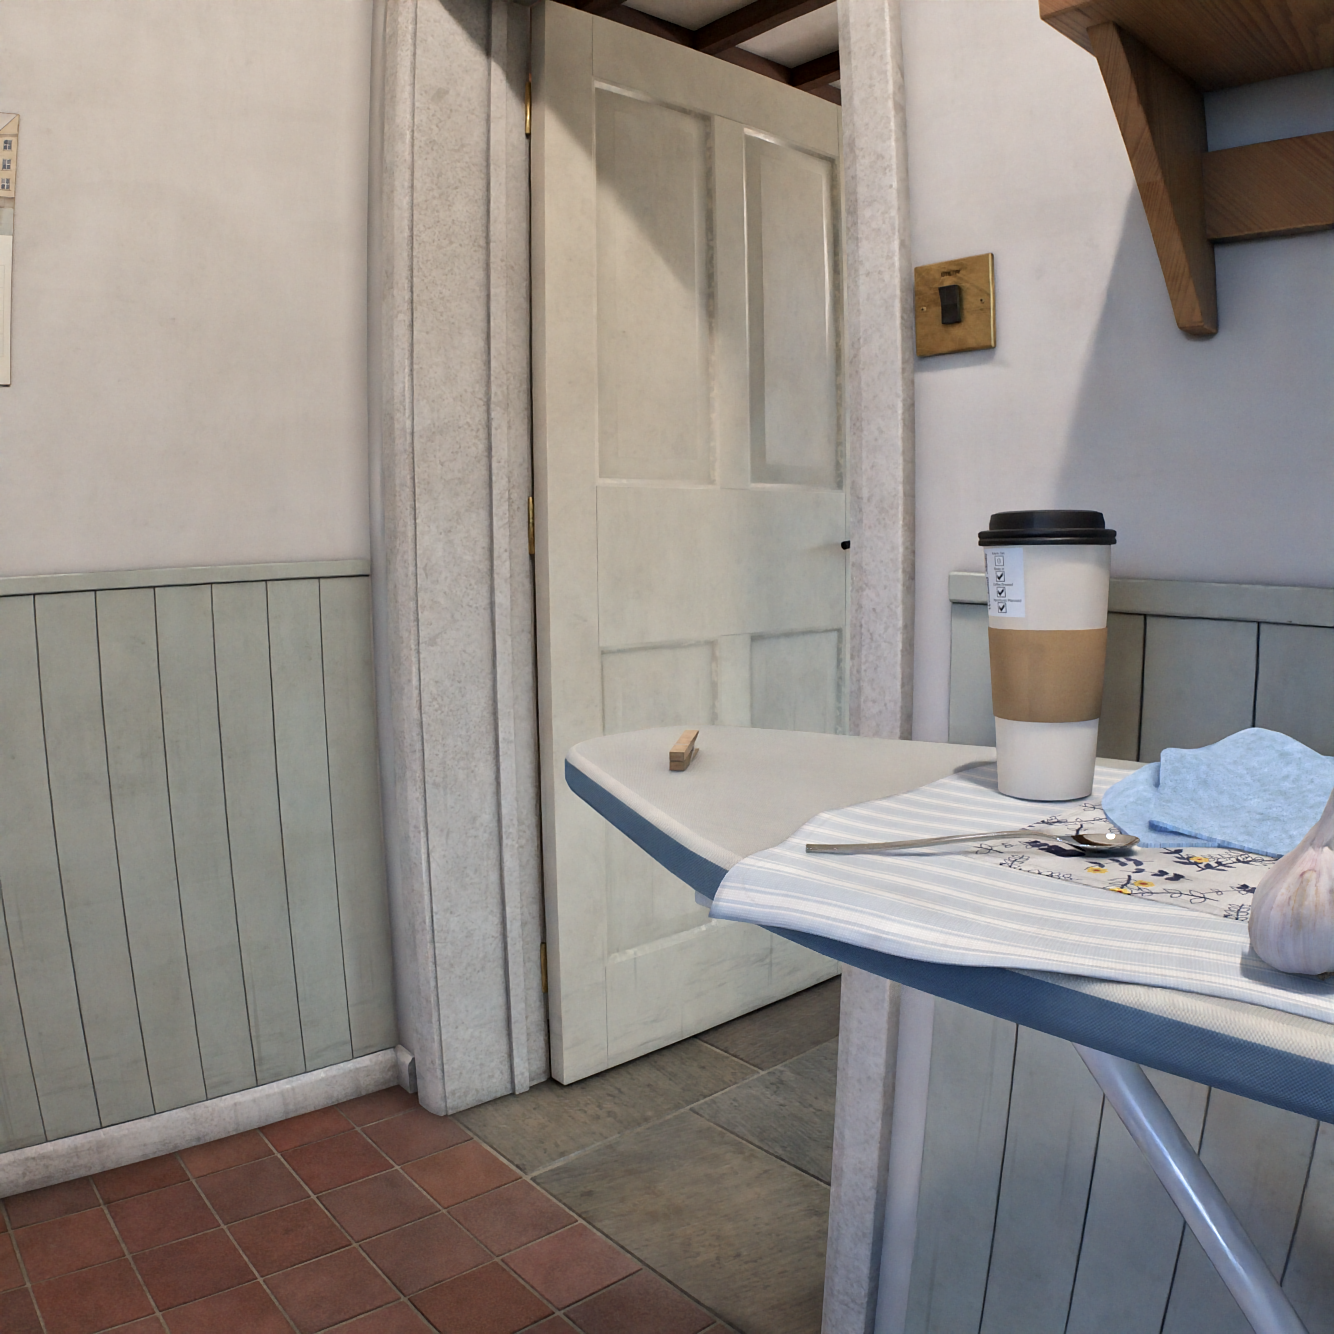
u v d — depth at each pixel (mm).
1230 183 698
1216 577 768
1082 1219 886
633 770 721
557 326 1805
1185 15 594
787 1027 2220
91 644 1567
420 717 1773
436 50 1647
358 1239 1484
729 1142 1774
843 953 453
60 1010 1568
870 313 972
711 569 2088
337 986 1893
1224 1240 523
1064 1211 900
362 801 1899
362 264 1800
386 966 1956
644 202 1904
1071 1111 892
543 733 1903
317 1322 1290
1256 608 734
